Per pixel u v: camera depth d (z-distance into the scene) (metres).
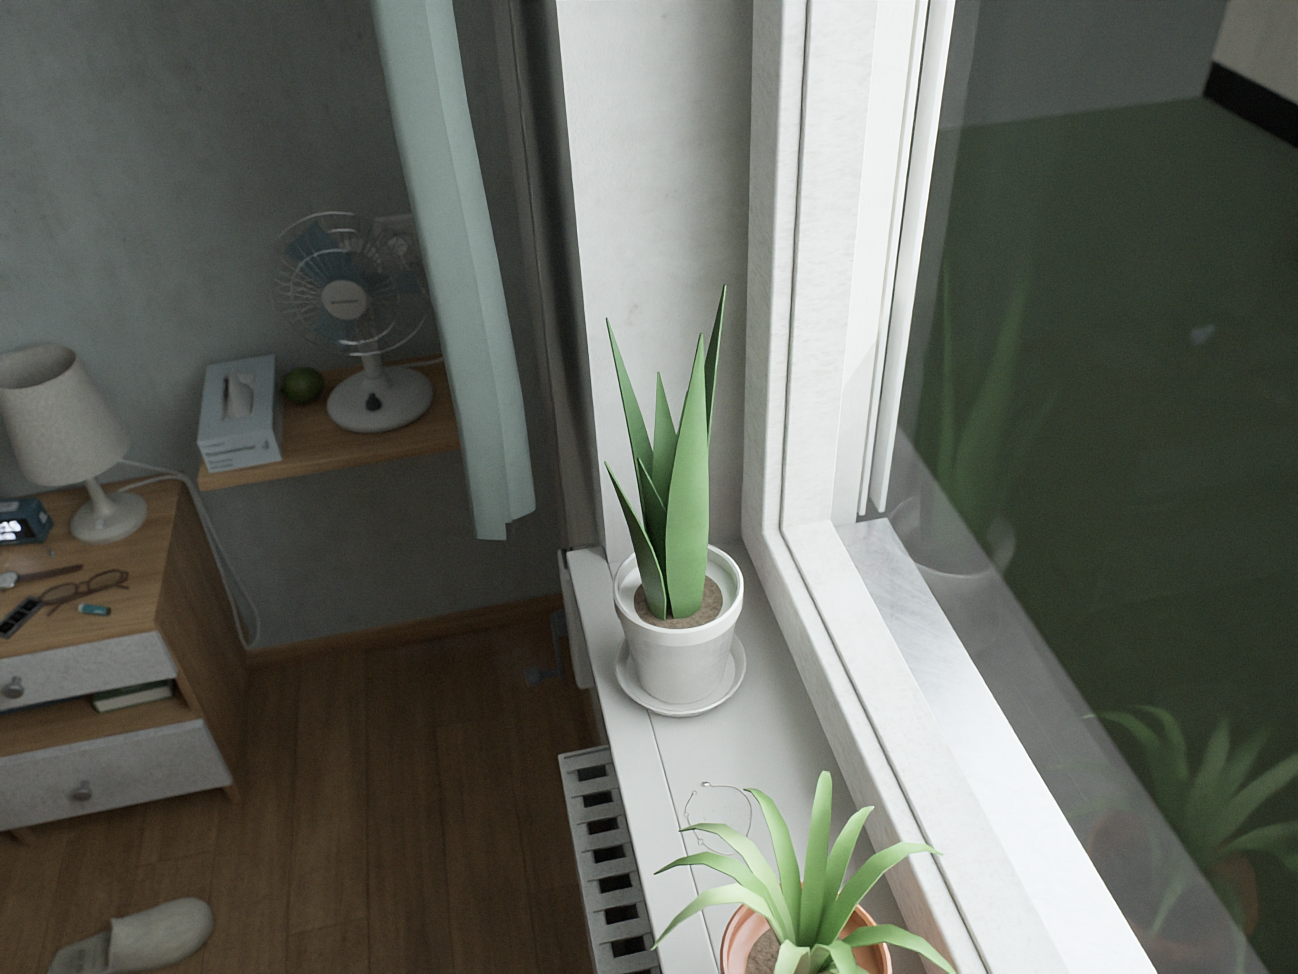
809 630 0.967
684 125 0.900
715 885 0.898
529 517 2.194
